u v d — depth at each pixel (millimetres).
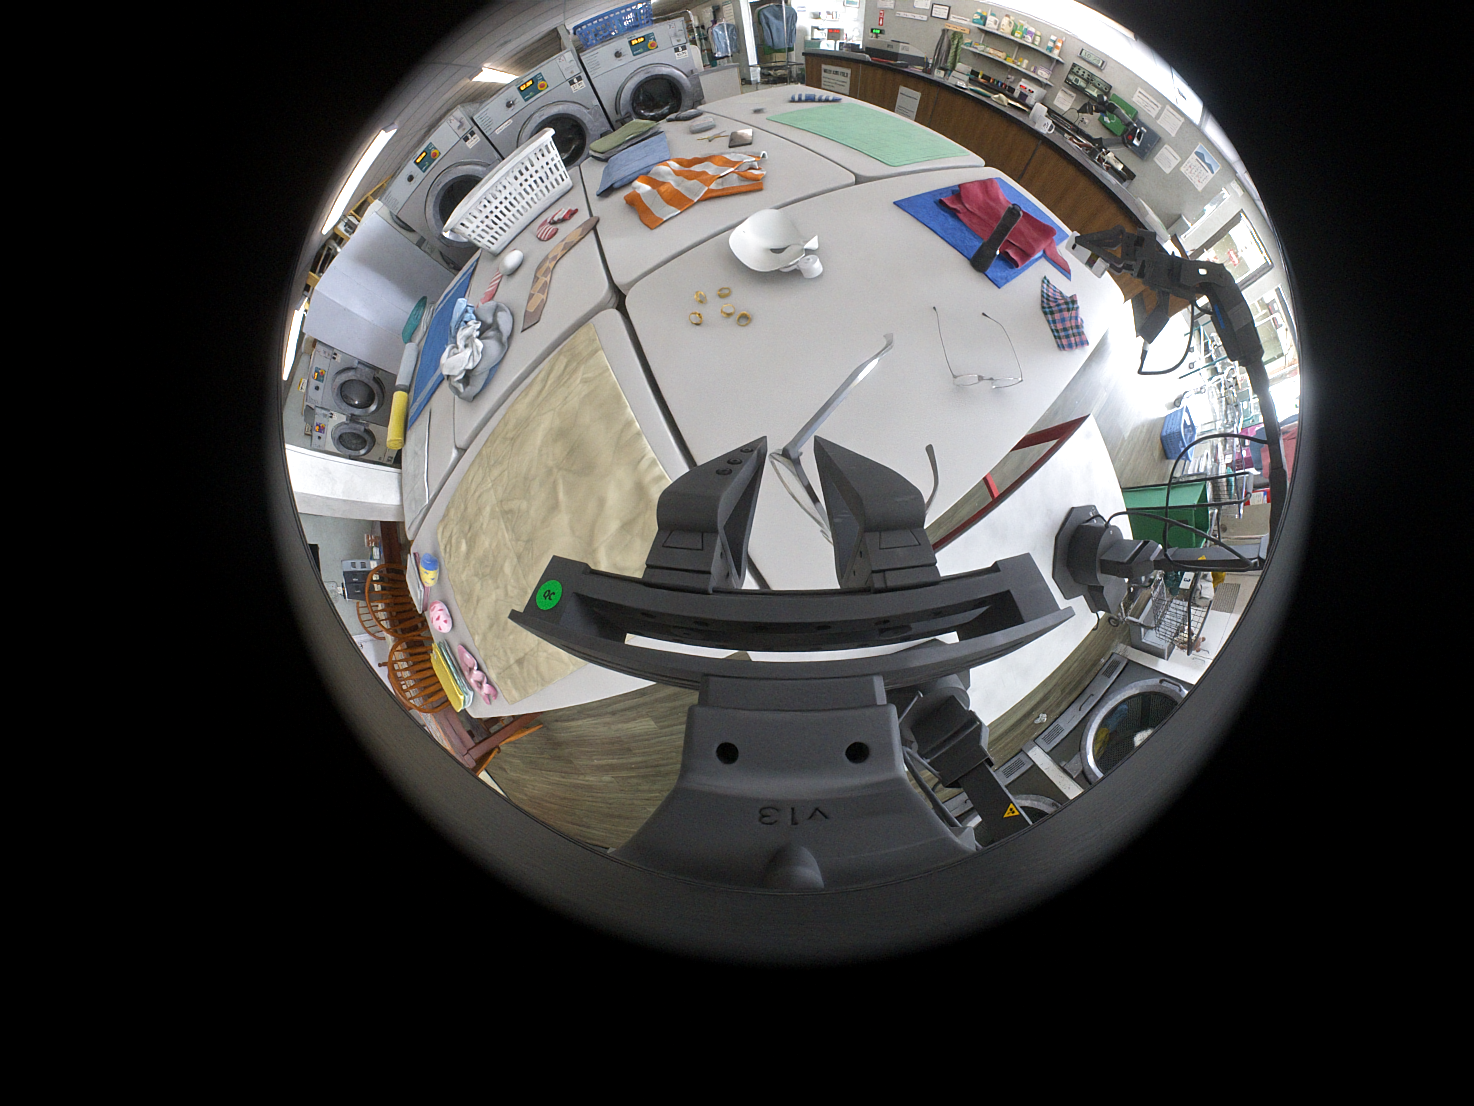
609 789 732
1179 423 848
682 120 644
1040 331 353
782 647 68
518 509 329
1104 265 175
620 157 536
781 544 311
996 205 406
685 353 370
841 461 102
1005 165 896
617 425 348
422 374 457
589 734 869
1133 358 1193
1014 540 384
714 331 375
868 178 466
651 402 358
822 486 128
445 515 334
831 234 409
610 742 863
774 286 387
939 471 318
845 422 337
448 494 353
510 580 303
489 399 391
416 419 423
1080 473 395
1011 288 374
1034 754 591
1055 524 381
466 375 371
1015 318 360
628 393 363
